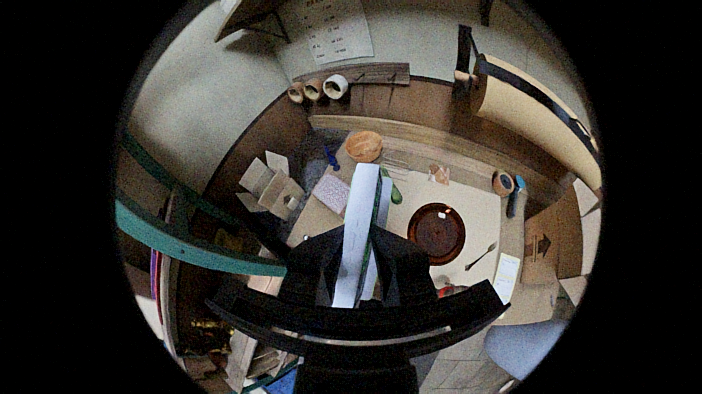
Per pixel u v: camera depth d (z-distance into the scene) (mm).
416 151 605
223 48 220
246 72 385
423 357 226
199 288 329
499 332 367
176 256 98
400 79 404
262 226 746
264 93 521
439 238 418
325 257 72
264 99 536
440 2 114
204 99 275
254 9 130
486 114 215
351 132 761
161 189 187
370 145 651
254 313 53
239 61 325
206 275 390
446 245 400
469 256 359
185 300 215
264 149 644
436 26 194
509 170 419
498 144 394
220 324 260
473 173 488
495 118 205
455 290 266
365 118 654
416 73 373
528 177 354
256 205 475
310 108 759
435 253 399
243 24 183
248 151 562
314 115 791
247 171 535
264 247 473
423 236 436
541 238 190
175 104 161
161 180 172
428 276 60
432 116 494
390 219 495
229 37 207
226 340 250
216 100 327
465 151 514
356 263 115
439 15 156
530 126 138
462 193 465
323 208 577
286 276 60
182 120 219
